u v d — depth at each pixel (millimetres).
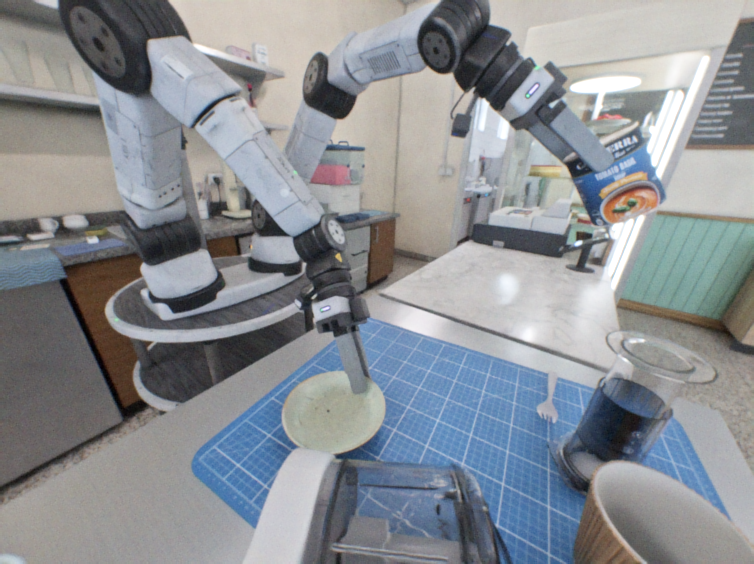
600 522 222
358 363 447
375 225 2738
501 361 567
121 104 389
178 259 659
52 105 1337
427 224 3799
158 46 334
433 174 3538
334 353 573
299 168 739
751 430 1514
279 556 171
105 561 270
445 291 879
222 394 467
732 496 344
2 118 1234
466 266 1104
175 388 771
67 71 1346
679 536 246
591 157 362
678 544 247
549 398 471
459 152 3279
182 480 341
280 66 2176
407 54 422
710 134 2167
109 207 1593
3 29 1180
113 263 1213
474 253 1273
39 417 1139
